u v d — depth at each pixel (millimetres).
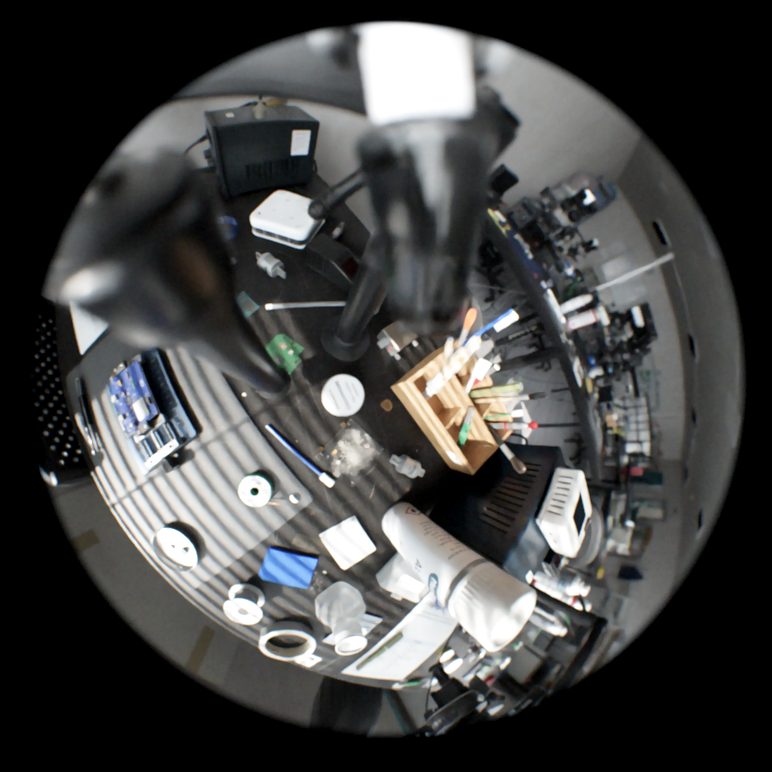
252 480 192
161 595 190
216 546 158
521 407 1679
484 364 199
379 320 321
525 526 173
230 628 120
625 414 2072
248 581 162
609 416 994
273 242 264
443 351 273
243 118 119
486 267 1770
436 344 364
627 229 2192
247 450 205
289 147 204
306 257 268
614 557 2591
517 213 787
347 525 233
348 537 229
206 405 192
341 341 263
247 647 278
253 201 256
